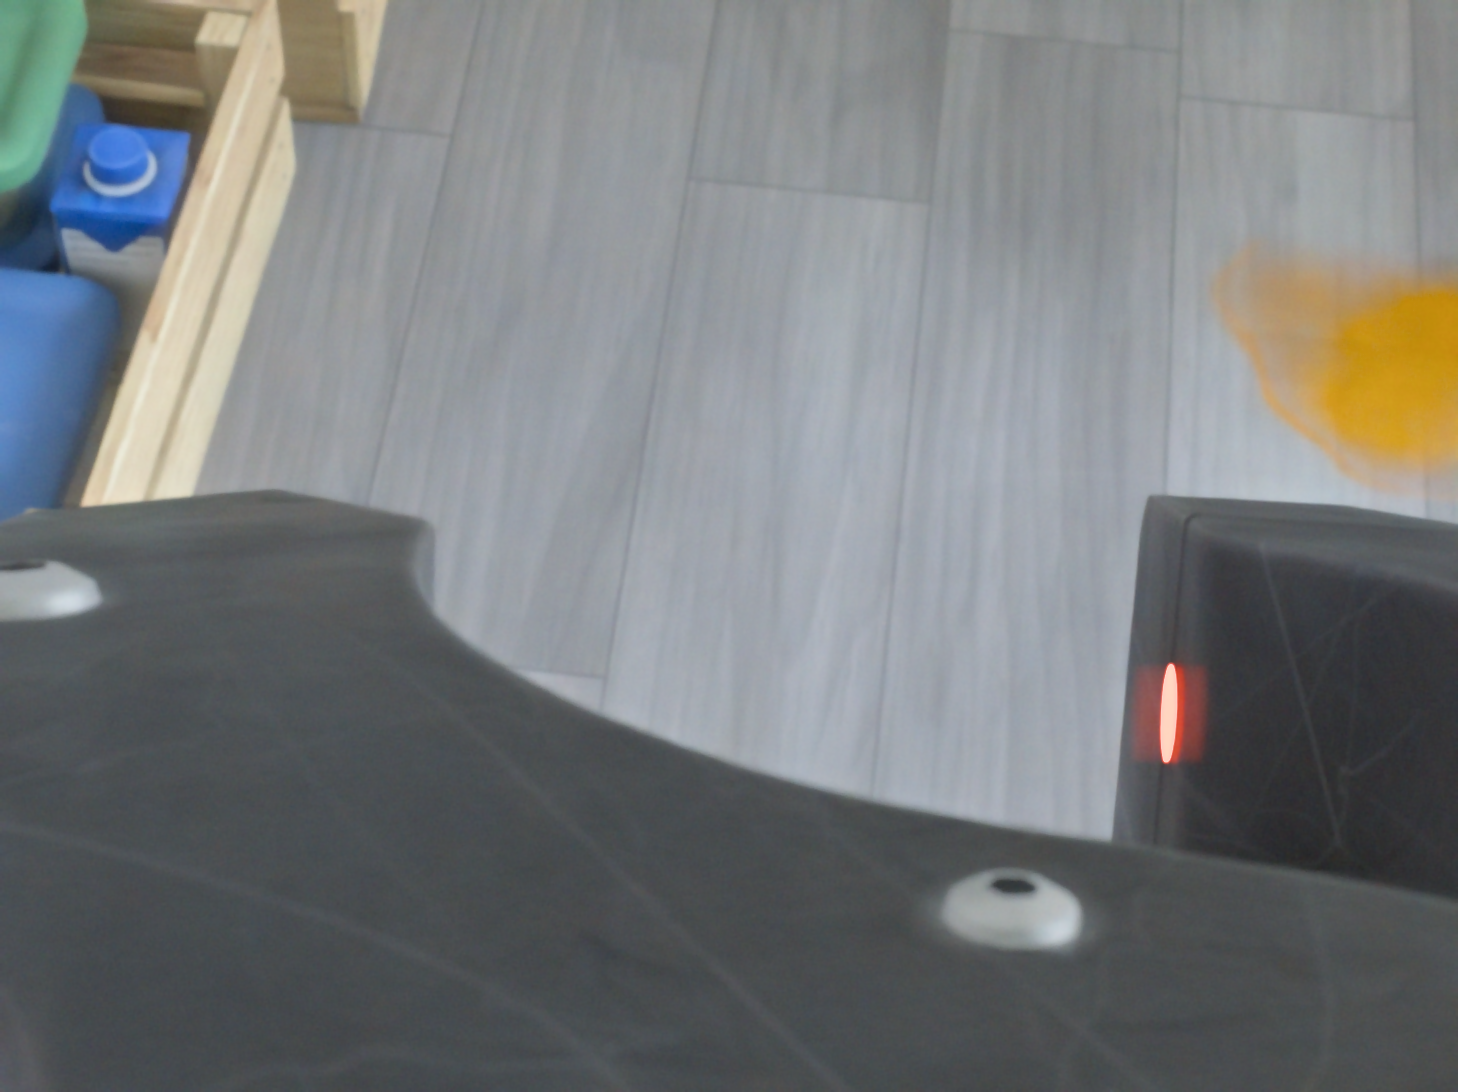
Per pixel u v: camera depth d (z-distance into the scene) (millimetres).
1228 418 1508
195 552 137
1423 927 94
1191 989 89
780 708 1397
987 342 1533
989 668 1414
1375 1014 88
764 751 1383
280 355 1513
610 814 99
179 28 1488
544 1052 83
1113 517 1469
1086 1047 85
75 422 1355
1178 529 161
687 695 1400
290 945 89
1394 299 1557
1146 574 173
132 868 93
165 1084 80
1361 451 1498
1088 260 1568
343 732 105
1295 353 1535
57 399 1363
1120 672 1415
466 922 91
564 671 1406
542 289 1544
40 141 1397
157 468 1389
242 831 96
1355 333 1543
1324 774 142
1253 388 1520
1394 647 136
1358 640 139
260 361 1511
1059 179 1601
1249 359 1531
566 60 1642
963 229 1578
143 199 1394
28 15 1445
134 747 103
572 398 1503
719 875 95
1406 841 136
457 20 1658
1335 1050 86
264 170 1504
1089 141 1618
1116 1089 83
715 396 1506
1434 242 1583
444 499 1463
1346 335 1542
